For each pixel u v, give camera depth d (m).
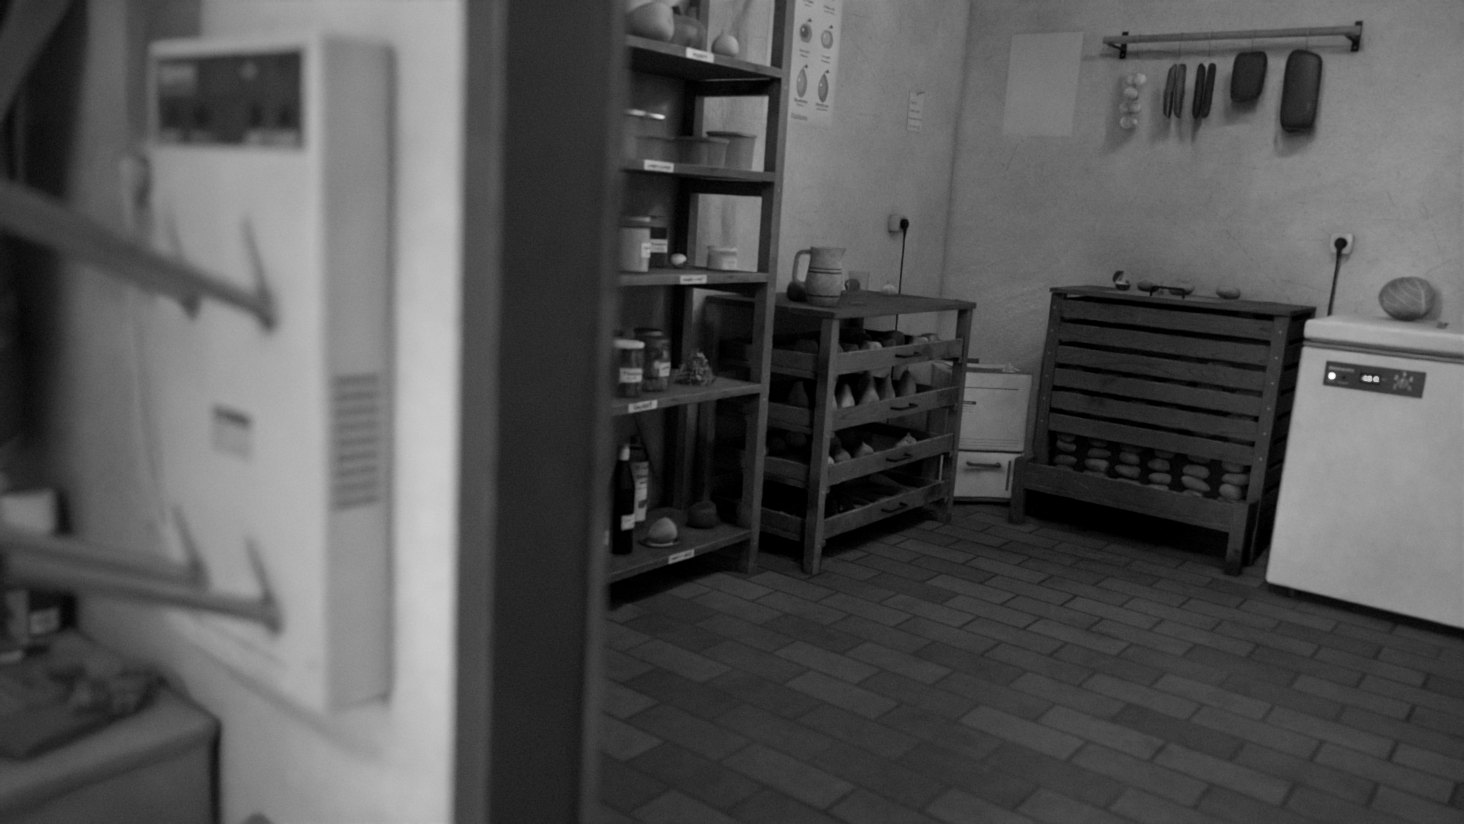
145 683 1.339
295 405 0.995
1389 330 3.164
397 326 1.017
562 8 0.918
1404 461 3.179
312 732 1.192
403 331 1.013
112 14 1.297
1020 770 2.253
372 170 0.974
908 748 2.317
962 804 2.109
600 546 1.138
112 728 1.271
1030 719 2.487
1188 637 3.048
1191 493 3.851
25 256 1.534
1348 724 2.561
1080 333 4.011
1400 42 3.643
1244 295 4.022
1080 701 2.597
